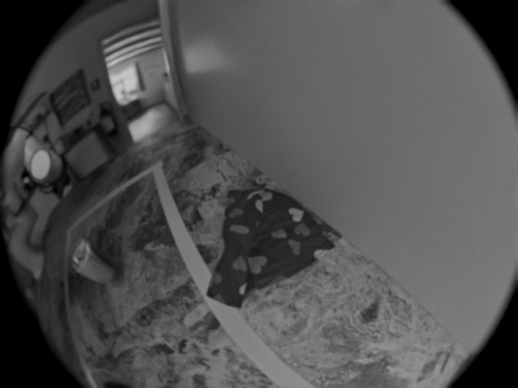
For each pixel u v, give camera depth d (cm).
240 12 15.0
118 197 37.0
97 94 94.6
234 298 20.3
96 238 26.5
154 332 15.4
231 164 44.0
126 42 154.2
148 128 297.8
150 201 35.4
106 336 11.0
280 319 18.9
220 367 13.1
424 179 11.4
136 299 18.9
